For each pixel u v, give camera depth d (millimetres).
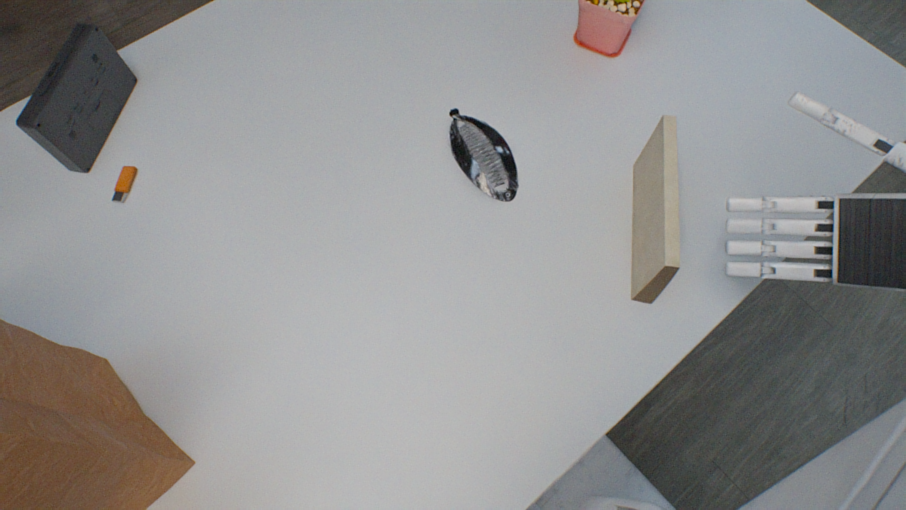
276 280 643
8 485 347
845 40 801
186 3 808
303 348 609
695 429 1270
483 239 665
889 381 1316
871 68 779
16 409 368
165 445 554
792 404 1294
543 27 809
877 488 95
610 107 748
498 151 695
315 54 787
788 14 823
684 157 714
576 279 643
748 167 708
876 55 789
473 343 612
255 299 633
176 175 702
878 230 463
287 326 619
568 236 667
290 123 736
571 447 566
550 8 825
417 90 759
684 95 757
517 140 725
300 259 654
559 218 677
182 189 694
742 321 1379
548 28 808
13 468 344
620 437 1263
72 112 661
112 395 563
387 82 765
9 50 700
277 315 625
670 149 594
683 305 630
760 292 1411
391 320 623
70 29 729
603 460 891
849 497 99
